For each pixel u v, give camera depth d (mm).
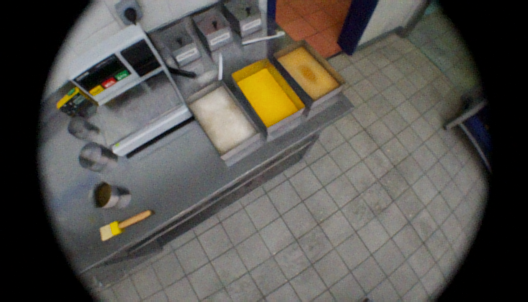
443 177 1525
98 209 610
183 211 610
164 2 685
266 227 1429
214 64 796
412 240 1373
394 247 1363
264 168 1031
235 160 662
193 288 1295
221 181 640
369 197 1488
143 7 655
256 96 729
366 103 1759
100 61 560
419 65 1915
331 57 1933
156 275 1319
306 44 757
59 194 624
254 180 1352
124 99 644
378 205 1467
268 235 1411
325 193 1504
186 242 1398
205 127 665
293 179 1542
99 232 585
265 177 1358
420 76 1866
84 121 676
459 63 1949
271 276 1321
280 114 703
